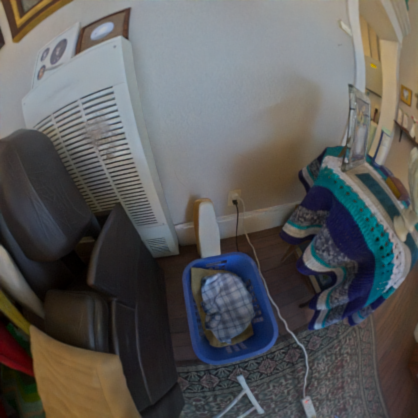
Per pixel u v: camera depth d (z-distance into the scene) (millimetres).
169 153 600
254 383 421
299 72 417
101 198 555
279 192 897
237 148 641
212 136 583
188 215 886
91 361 102
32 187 173
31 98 181
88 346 157
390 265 170
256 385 407
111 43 200
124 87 300
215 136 585
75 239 268
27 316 207
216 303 679
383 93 478
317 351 475
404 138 472
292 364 464
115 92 302
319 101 510
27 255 183
